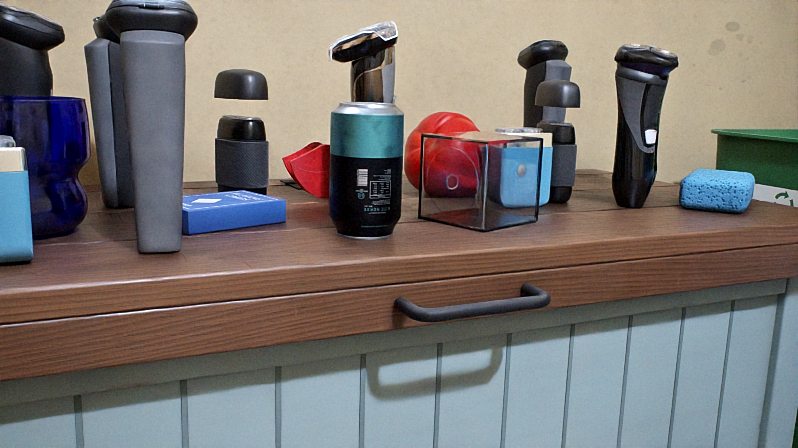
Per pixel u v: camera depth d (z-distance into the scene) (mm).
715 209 761
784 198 965
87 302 445
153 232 509
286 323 505
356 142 563
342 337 557
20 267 472
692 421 762
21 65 597
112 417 501
